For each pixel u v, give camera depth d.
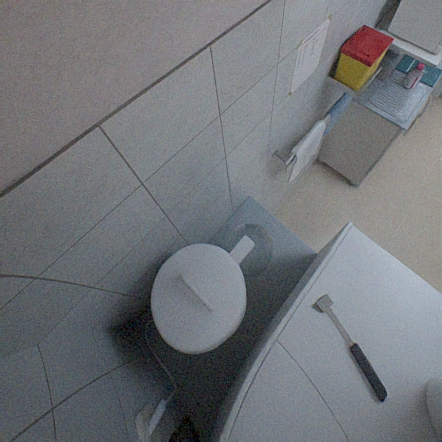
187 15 0.412
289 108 1.012
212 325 0.681
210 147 0.691
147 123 0.464
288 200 2.130
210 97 0.567
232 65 0.565
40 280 0.472
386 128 1.569
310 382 0.613
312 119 1.397
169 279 0.737
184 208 0.773
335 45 1.019
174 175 0.629
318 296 0.695
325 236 1.988
